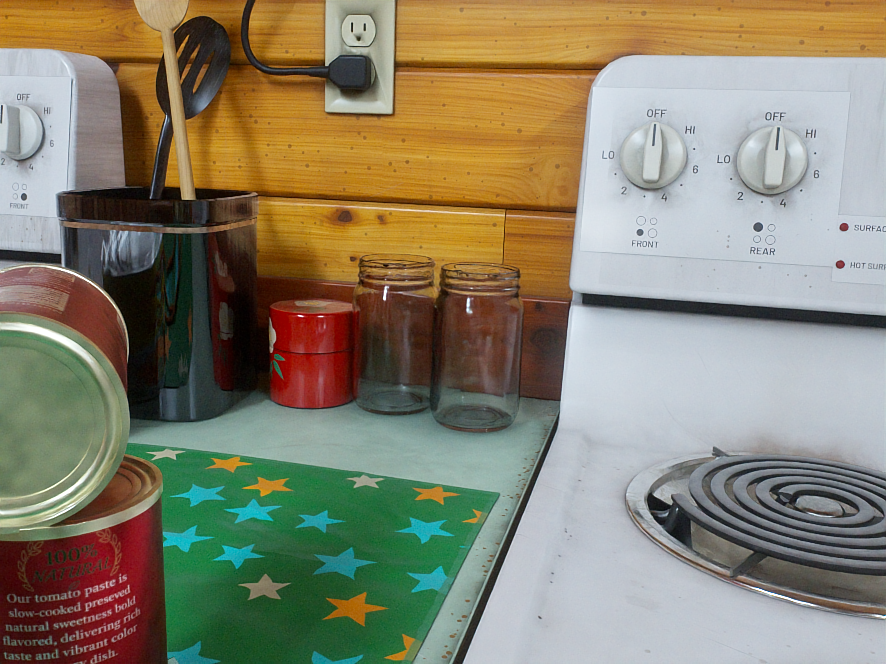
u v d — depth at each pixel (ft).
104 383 0.930
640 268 2.272
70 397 0.928
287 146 2.880
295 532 1.765
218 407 2.475
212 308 2.399
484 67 2.685
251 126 2.897
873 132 2.124
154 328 2.358
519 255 2.760
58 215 2.368
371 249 2.878
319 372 2.553
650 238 2.261
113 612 0.996
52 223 2.692
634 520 1.822
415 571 1.627
